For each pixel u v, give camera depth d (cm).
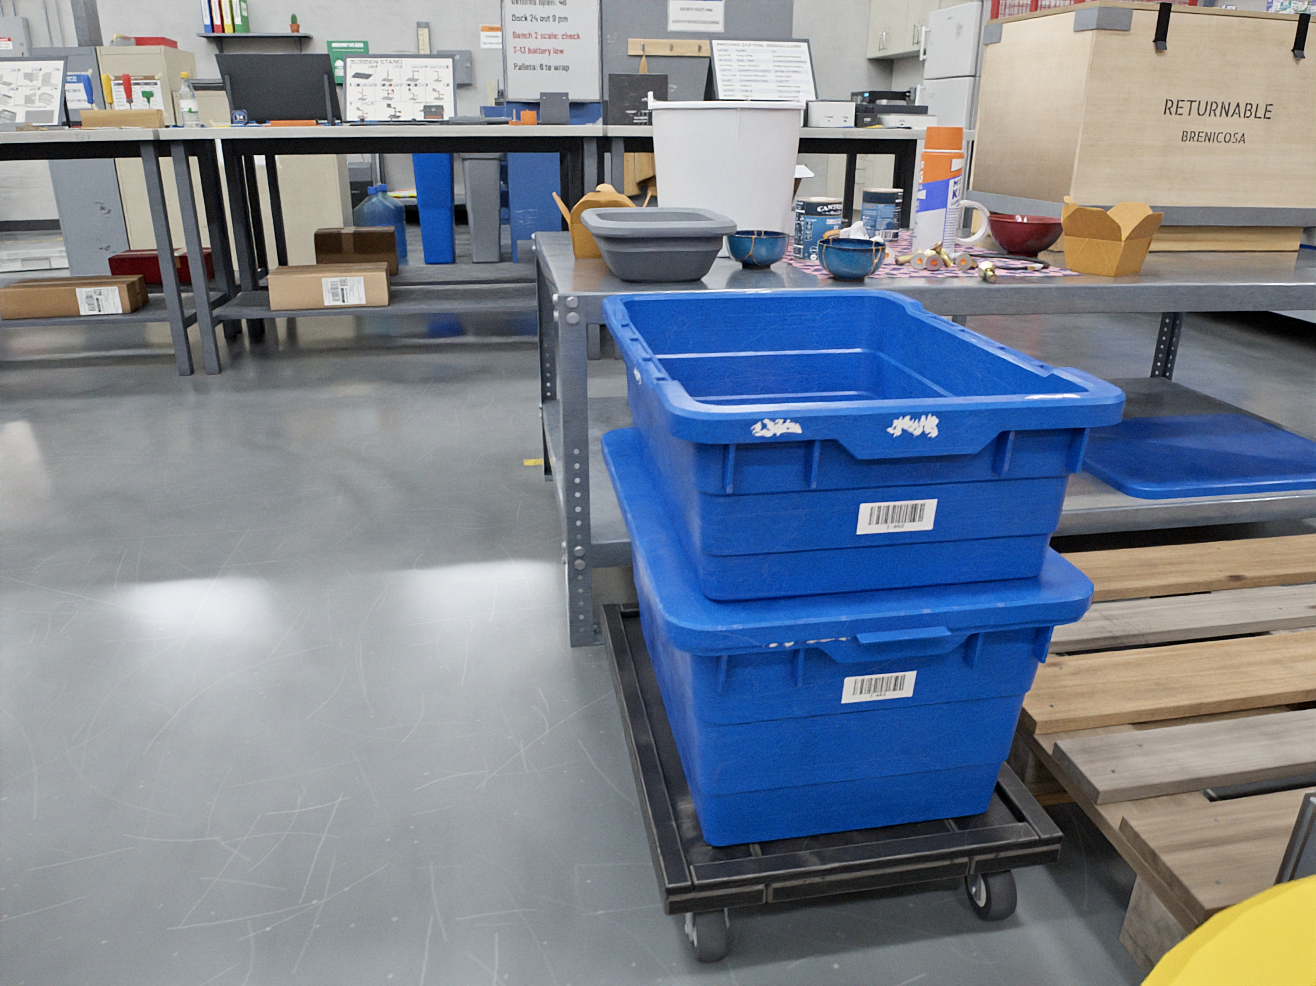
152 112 343.4
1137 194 194.2
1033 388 98.4
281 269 367.2
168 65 543.6
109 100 341.3
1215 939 35.8
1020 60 205.8
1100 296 158.7
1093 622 146.0
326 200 582.6
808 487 85.2
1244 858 98.0
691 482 86.7
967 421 82.4
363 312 356.7
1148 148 190.9
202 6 768.2
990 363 107.0
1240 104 191.2
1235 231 205.5
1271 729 119.5
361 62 376.9
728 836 101.6
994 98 217.4
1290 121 194.8
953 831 105.5
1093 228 164.8
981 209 202.8
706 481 84.0
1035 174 203.8
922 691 96.3
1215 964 34.7
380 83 375.8
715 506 85.2
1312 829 77.3
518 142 393.4
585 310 144.8
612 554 161.1
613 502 176.4
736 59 397.1
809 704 94.5
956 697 97.5
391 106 374.0
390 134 321.1
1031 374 98.6
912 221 710.8
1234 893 93.4
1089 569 163.6
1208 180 196.1
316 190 579.5
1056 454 88.2
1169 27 182.4
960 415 82.1
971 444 83.3
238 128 312.3
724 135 173.4
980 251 196.8
